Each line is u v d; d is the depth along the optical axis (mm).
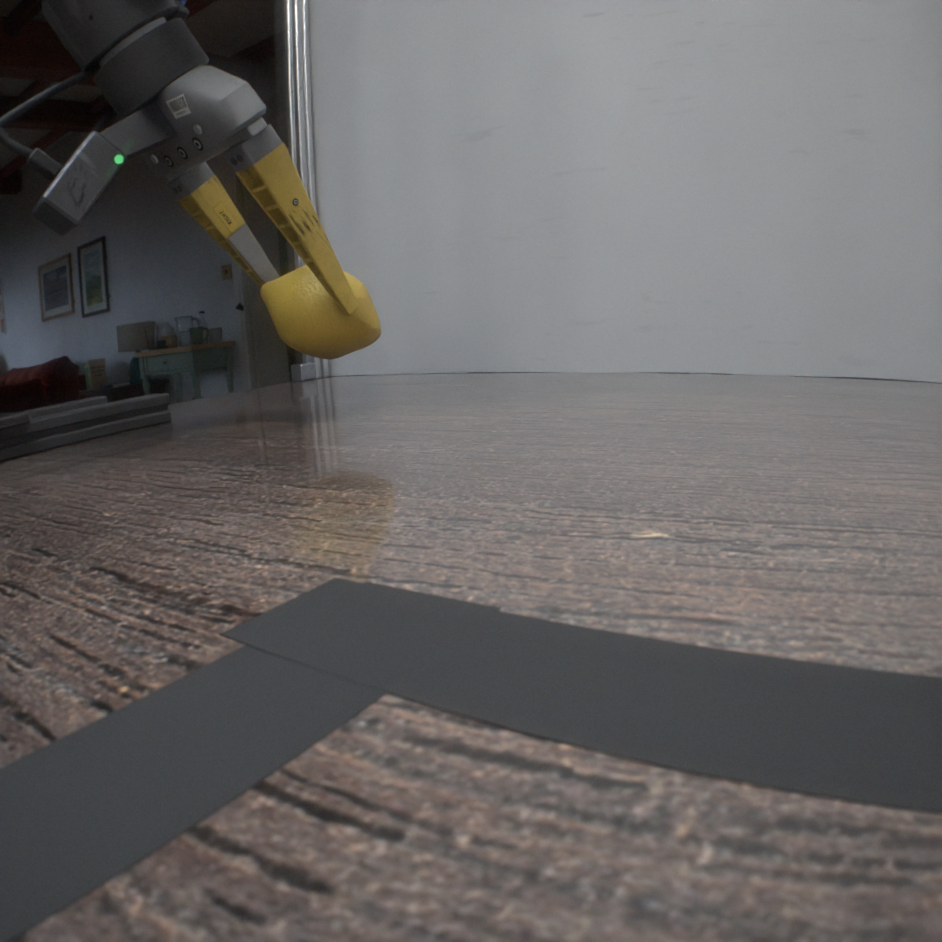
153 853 63
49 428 375
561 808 70
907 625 100
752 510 171
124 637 118
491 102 569
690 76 473
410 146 628
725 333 514
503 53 549
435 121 607
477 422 344
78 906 54
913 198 407
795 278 470
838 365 473
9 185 5035
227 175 3693
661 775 74
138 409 430
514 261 597
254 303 3905
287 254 5395
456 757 81
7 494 255
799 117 436
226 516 200
